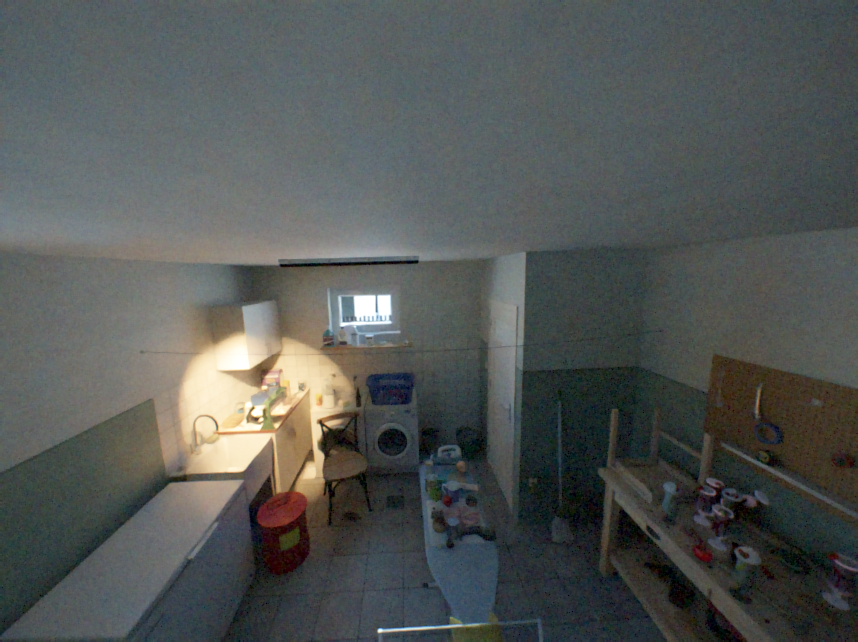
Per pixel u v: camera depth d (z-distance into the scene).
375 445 3.352
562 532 2.517
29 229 0.830
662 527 1.667
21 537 1.364
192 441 2.529
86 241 1.104
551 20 0.190
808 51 0.219
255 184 0.508
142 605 1.336
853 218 1.026
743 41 0.209
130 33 0.189
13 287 1.375
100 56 0.207
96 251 1.451
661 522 1.700
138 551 1.612
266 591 2.191
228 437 2.784
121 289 1.927
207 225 0.870
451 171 0.473
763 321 1.628
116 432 1.859
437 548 1.567
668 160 0.444
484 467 3.558
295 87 0.252
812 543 1.437
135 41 0.196
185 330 2.495
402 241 1.437
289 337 3.778
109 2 0.167
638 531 2.582
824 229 1.333
